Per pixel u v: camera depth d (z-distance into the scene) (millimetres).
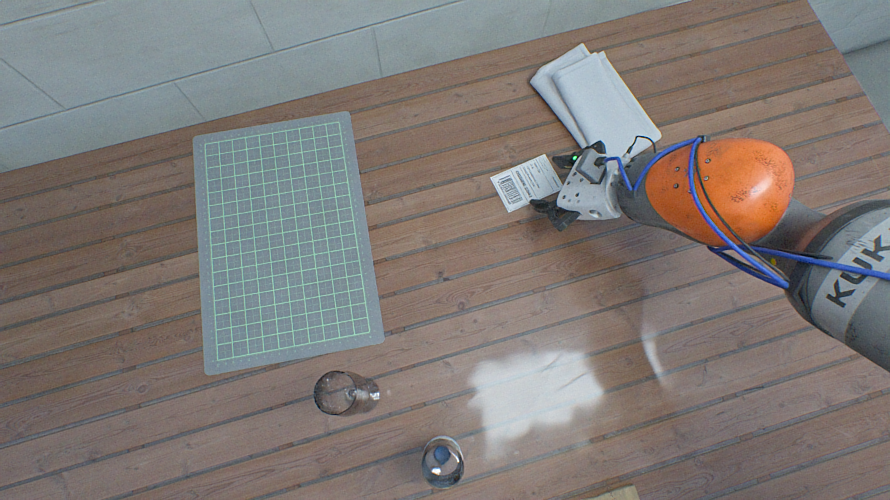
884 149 921
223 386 807
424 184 906
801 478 763
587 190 749
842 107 947
